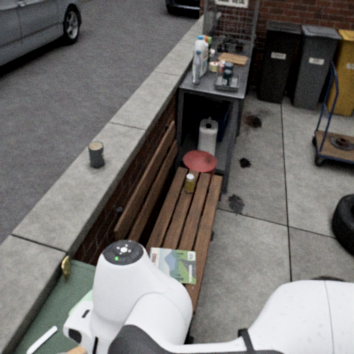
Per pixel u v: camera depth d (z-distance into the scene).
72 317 0.574
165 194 2.983
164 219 2.105
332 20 4.662
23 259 1.172
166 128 2.304
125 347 0.413
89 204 1.421
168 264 1.819
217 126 3.106
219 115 3.685
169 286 0.509
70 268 1.204
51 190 1.480
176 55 3.177
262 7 4.841
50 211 1.373
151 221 2.596
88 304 0.603
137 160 1.981
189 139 3.413
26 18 5.166
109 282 0.488
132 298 0.504
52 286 1.146
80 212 1.378
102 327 0.519
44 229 1.291
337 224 2.690
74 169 1.616
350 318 0.384
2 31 4.715
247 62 3.335
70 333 0.559
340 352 0.379
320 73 4.484
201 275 1.779
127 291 0.493
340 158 3.411
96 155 1.592
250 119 4.394
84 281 1.189
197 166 2.629
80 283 1.182
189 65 3.047
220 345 0.403
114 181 1.586
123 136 1.897
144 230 2.417
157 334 0.430
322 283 0.432
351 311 0.388
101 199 1.462
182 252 1.893
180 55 3.185
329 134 3.794
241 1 3.322
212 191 2.361
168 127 2.310
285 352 0.383
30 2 5.207
